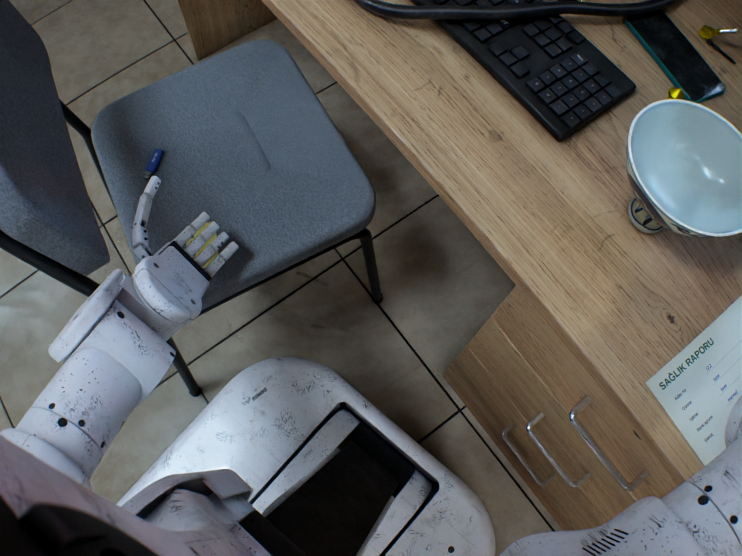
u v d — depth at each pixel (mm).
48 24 1603
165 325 541
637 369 507
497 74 605
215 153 900
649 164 512
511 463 1101
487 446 1193
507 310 667
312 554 509
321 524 569
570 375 617
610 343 515
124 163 892
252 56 973
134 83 1509
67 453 391
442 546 776
